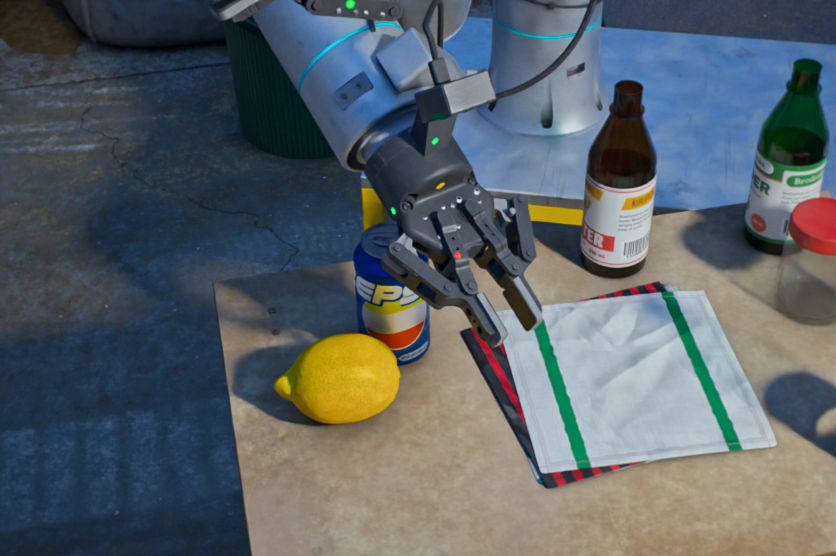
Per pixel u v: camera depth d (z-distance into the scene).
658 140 1.530
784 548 1.002
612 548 1.006
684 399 1.117
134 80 2.719
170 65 2.750
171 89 2.689
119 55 2.785
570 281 1.244
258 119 2.468
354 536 1.021
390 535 1.021
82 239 2.323
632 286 1.236
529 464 1.072
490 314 0.997
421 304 1.122
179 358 2.087
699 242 1.283
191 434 1.962
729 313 1.204
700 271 1.250
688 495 1.044
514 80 1.524
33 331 2.144
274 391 1.143
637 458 1.069
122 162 2.498
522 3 1.459
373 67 1.026
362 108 1.021
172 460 1.924
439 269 1.030
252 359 1.174
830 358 1.157
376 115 1.016
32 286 2.229
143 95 2.675
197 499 1.867
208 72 2.735
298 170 2.464
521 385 1.135
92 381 2.052
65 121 2.610
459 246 1.010
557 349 1.168
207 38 2.765
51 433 1.971
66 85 2.711
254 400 1.135
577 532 1.019
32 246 2.312
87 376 2.061
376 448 1.090
